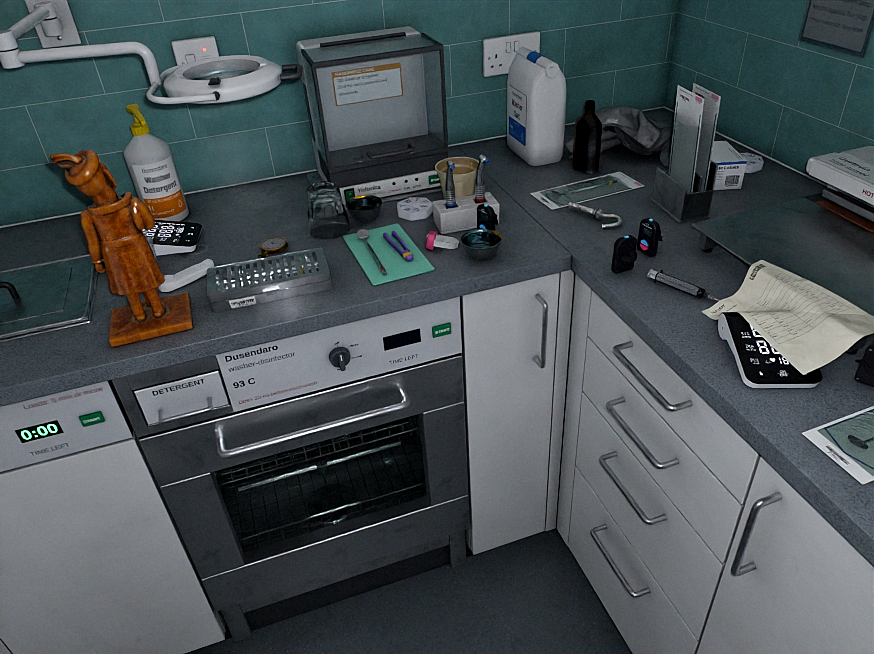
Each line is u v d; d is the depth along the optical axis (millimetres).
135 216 992
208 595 1416
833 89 1321
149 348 1052
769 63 1456
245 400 1173
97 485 1166
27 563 1208
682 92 1228
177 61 1371
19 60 1037
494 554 1778
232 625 1557
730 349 974
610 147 1600
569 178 1488
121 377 1047
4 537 1160
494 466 1499
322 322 1115
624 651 1550
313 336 1148
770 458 832
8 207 1422
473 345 1282
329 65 1260
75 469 1133
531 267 1200
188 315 1096
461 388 1334
